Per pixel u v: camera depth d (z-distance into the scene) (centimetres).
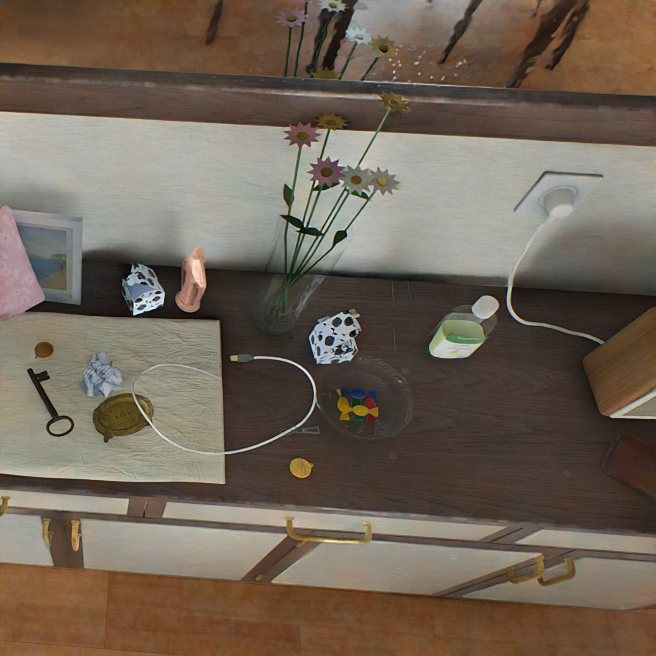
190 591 174.5
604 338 113.3
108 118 94.7
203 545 131.2
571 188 98.6
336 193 104.4
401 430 105.6
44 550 146.3
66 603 173.2
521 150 94.2
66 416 105.7
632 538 105.5
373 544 120.7
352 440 104.8
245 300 116.9
